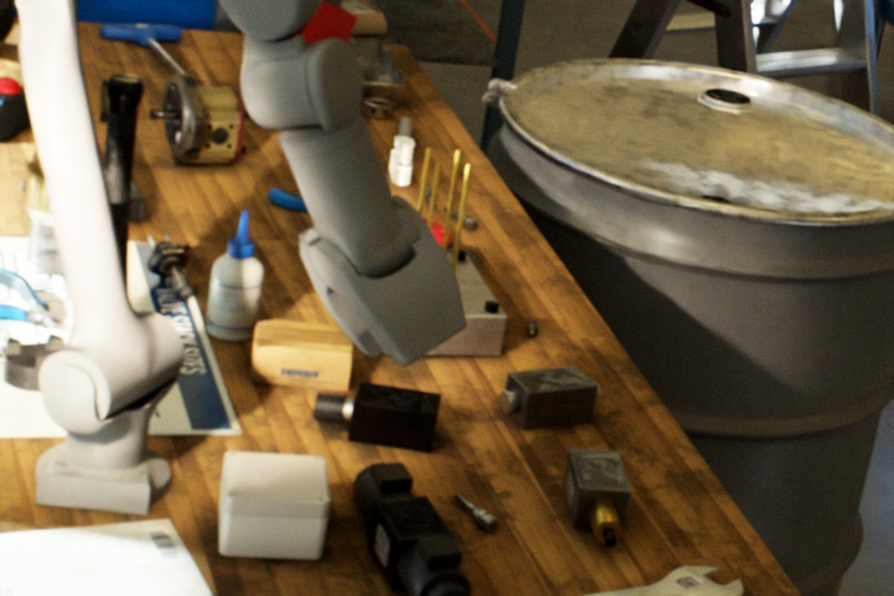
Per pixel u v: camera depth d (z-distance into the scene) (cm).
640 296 275.1
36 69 165.4
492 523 182.1
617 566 181.3
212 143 245.2
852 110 321.0
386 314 166.0
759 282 274.2
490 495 188.4
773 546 293.3
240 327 206.0
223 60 284.5
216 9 390.2
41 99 166.0
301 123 160.3
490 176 263.8
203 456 184.5
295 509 170.0
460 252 225.2
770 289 275.4
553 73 309.3
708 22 480.3
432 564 166.0
